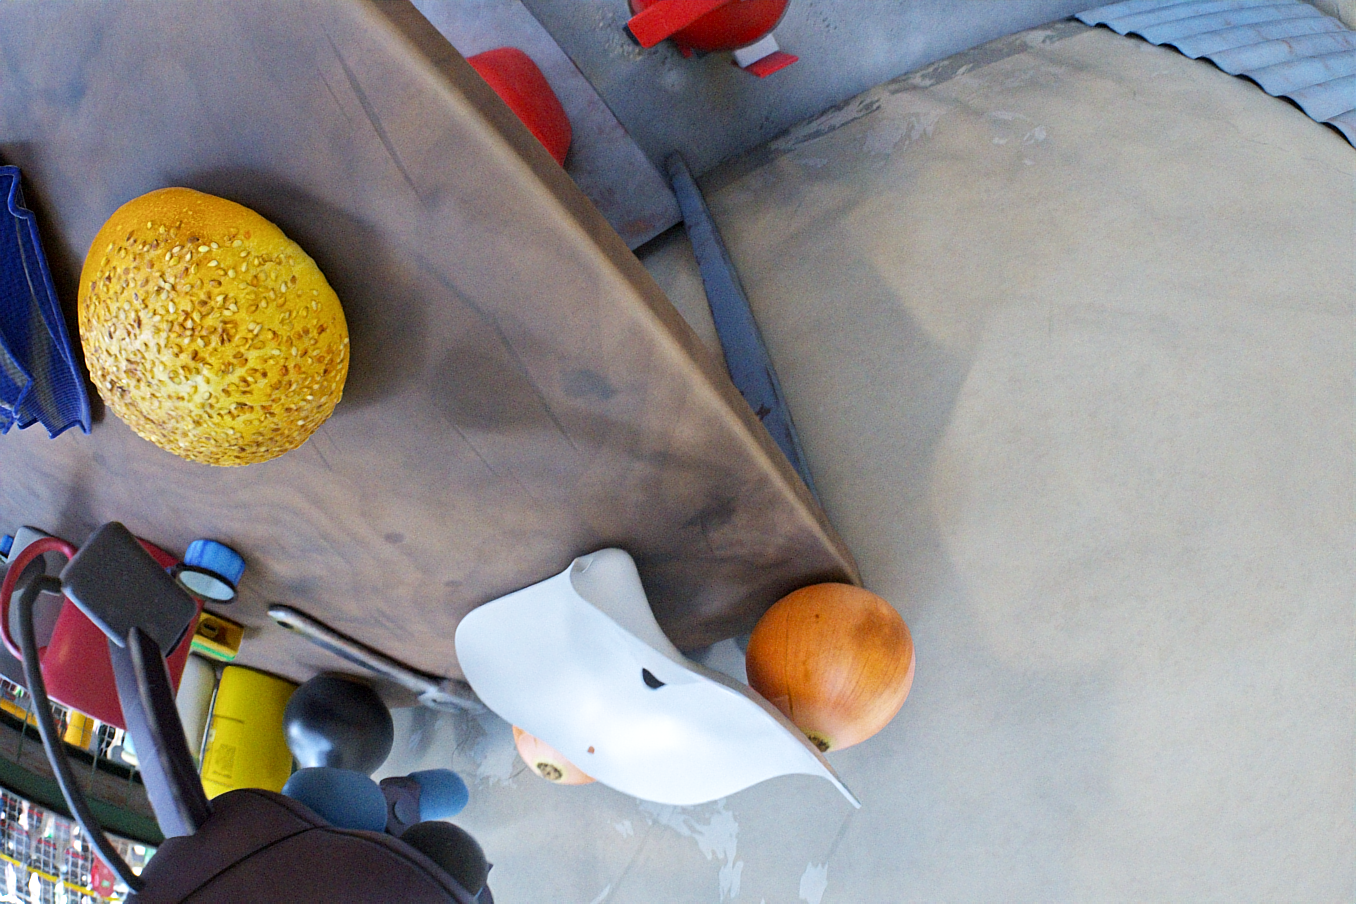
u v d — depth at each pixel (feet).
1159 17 1.089
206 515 0.515
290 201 0.252
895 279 1.330
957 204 1.337
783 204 1.891
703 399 0.437
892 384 1.159
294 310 0.253
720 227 2.063
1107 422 0.784
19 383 0.218
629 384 0.417
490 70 1.055
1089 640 0.635
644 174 1.905
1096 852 0.439
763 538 0.637
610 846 0.909
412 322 0.346
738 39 1.119
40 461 0.384
